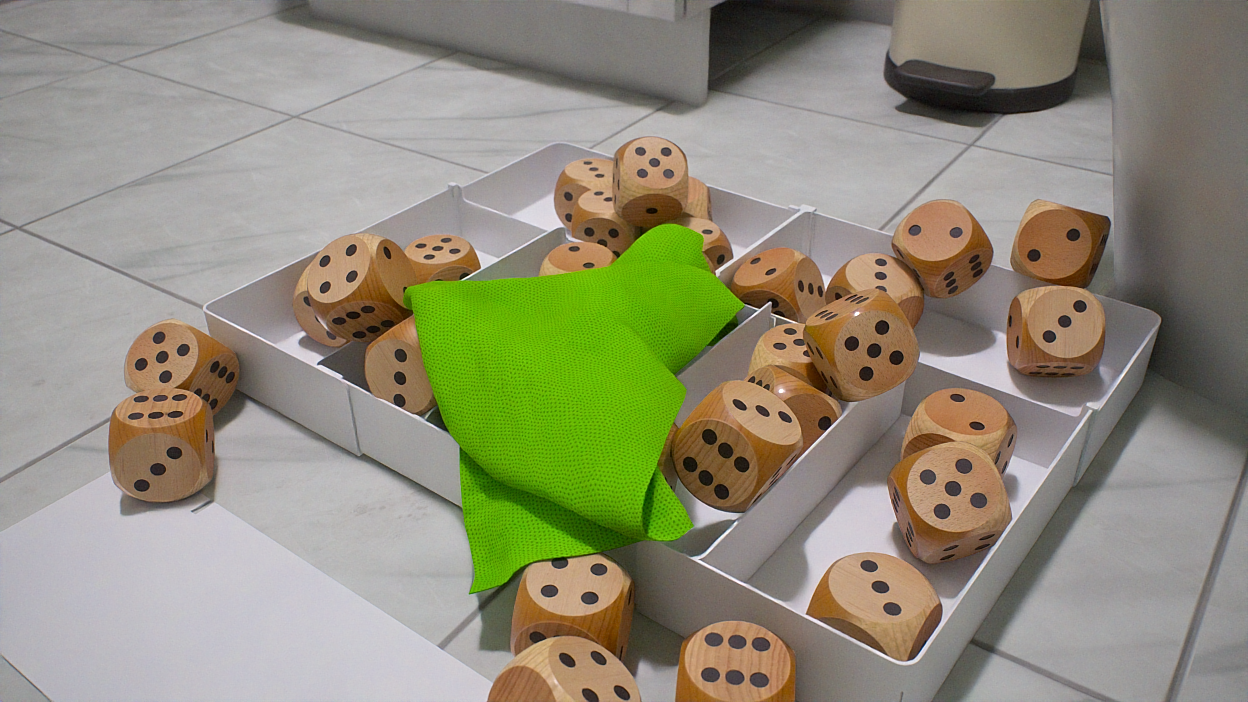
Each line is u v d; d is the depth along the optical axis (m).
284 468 0.669
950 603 0.569
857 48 1.324
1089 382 0.734
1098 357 0.701
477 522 0.570
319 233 0.930
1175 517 0.626
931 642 0.479
